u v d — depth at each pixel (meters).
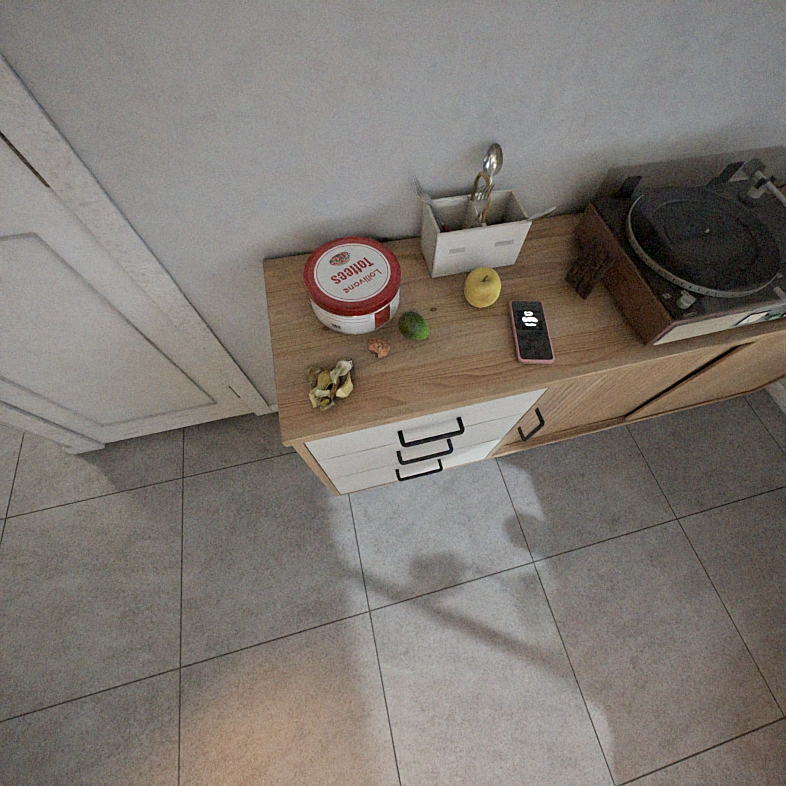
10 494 1.314
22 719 1.047
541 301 0.781
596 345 0.736
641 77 0.671
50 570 1.214
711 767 1.061
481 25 0.544
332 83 0.561
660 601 1.245
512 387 0.686
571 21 0.568
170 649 1.133
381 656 1.146
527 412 0.864
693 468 1.459
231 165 0.629
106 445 1.406
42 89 0.487
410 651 1.155
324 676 1.118
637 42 0.618
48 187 0.592
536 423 1.113
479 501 1.368
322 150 0.645
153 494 1.333
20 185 0.580
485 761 1.047
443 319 0.750
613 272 0.758
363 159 0.677
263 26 0.486
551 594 1.241
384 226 0.823
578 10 0.557
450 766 1.039
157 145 0.576
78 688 1.083
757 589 1.273
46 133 0.519
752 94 0.760
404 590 1.229
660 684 1.143
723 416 1.567
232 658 1.129
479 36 0.555
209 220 0.707
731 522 1.371
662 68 0.667
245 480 1.368
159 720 1.058
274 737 1.052
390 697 1.102
